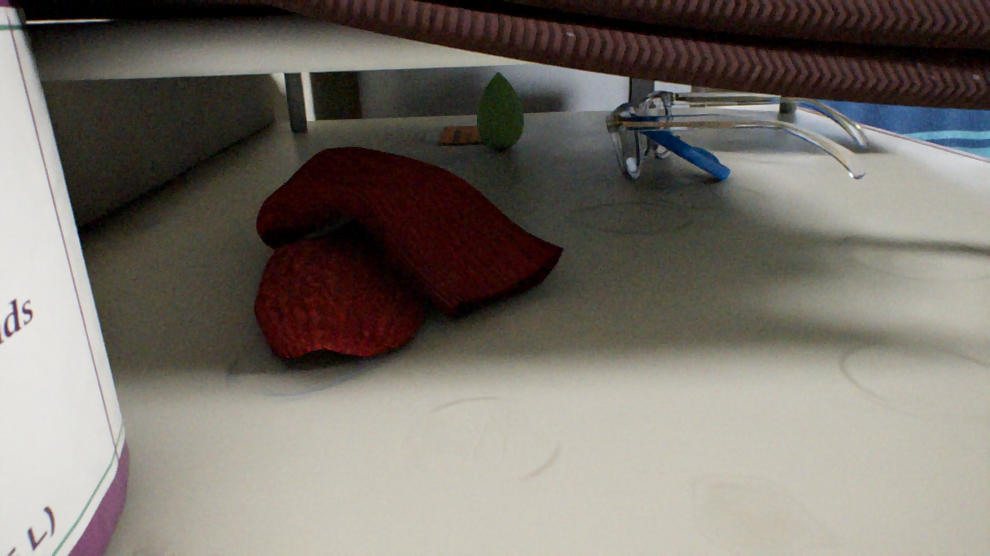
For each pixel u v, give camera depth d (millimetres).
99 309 284
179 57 163
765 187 440
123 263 338
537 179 481
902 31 135
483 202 303
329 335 219
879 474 169
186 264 333
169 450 188
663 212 393
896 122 1115
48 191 133
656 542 150
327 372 227
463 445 186
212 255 345
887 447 179
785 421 192
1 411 113
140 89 469
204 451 187
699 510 159
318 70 169
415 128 719
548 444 185
